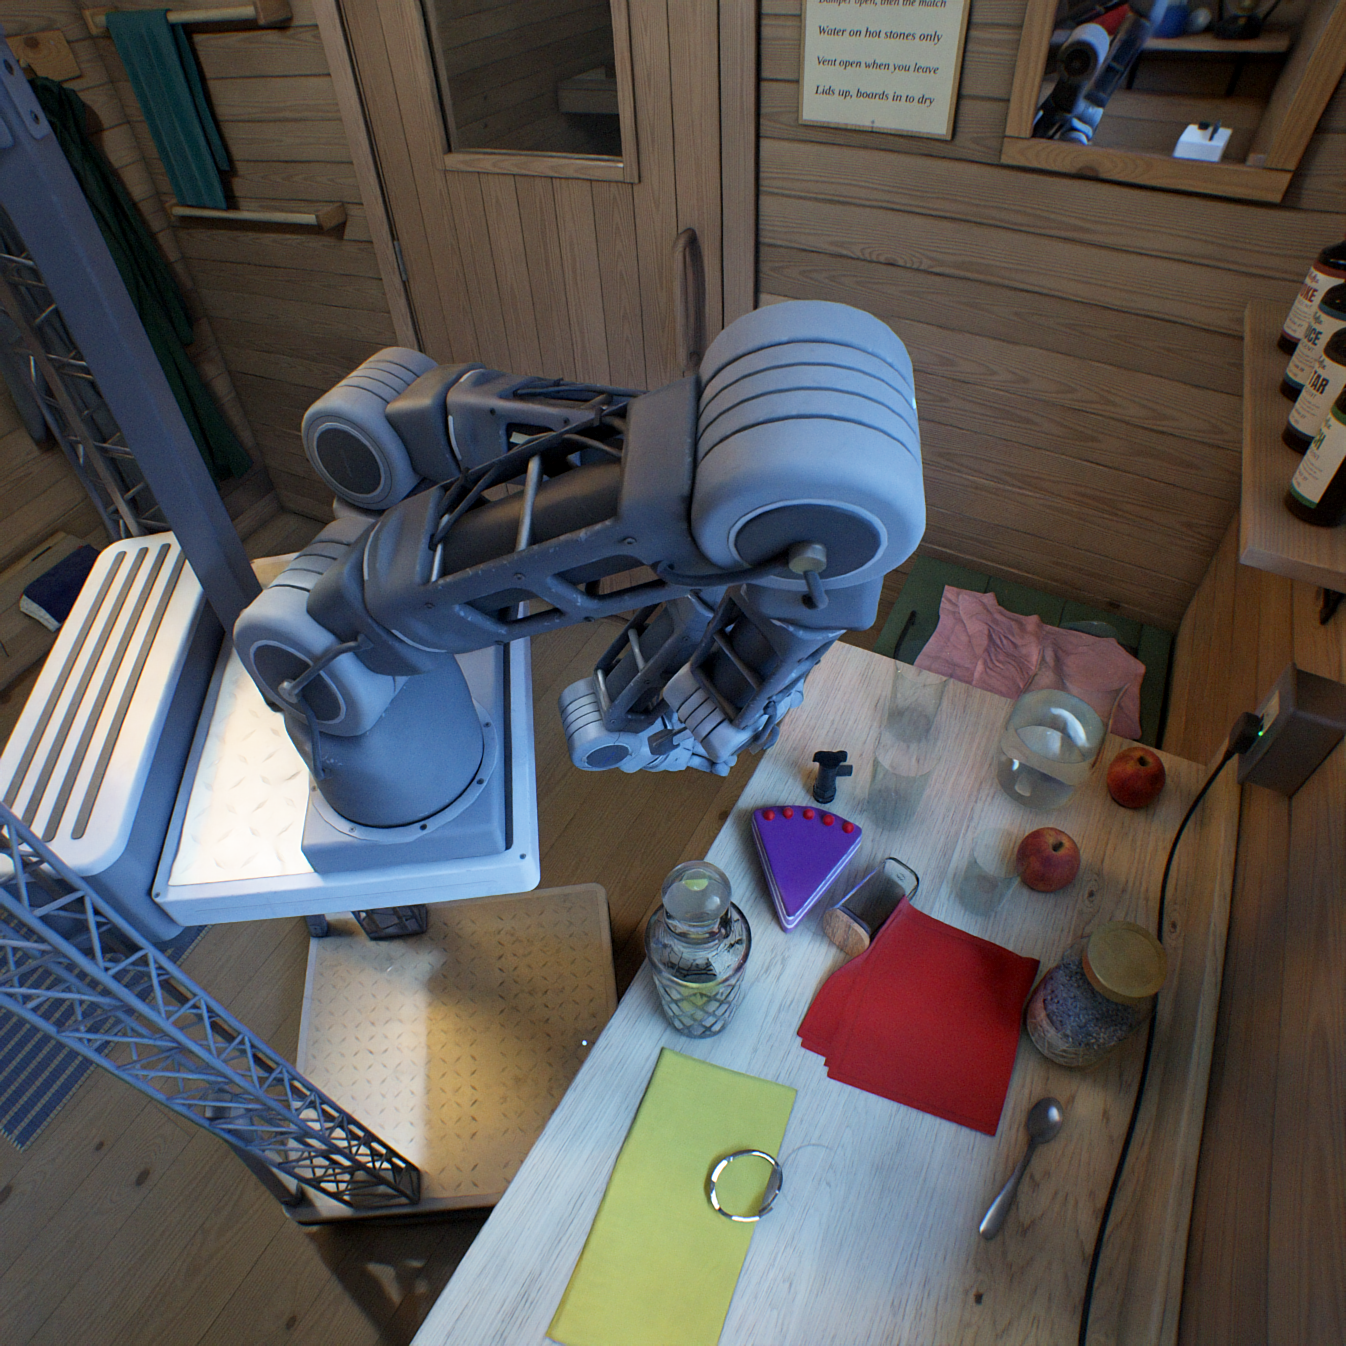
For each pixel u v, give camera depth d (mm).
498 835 657
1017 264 1292
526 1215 722
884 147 1271
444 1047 1501
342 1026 1536
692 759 989
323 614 505
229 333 2473
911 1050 797
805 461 310
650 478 365
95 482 883
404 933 1658
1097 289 1252
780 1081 793
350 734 577
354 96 1661
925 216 1318
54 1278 1395
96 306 510
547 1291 678
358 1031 1528
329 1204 1316
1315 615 832
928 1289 656
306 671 518
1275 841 745
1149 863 914
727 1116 771
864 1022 821
